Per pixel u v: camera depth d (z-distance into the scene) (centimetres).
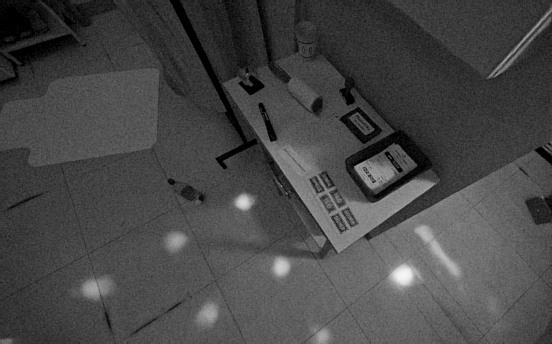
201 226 136.4
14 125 156.5
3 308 115.6
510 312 126.4
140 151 153.7
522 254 139.3
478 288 130.4
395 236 139.8
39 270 123.0
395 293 127.3
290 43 87.0
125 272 124.7
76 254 127.0
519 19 20.9
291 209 143.2
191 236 133.8
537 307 128.0
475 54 25.5
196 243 132.4
